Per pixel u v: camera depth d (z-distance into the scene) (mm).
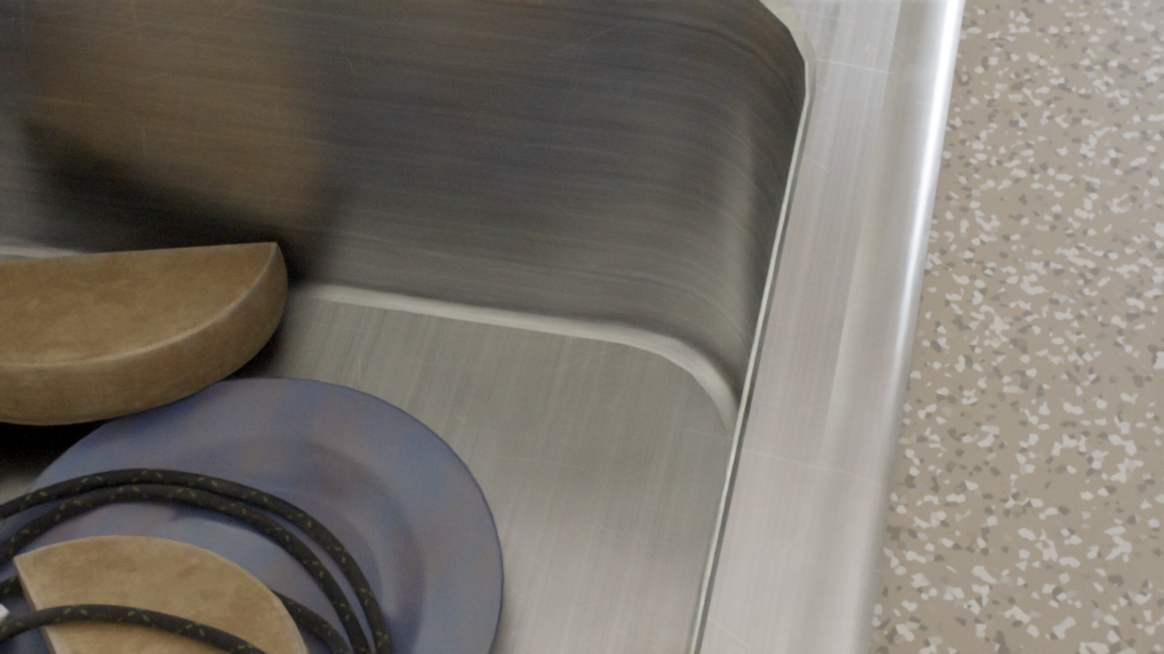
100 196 718
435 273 707
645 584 640
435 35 619
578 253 681
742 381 675
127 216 723
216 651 592
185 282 687
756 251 631
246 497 657
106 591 607
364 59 634
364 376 700
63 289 686
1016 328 486
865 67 542
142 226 725
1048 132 526
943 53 542
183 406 676
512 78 625
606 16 596
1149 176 515
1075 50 545
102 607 595
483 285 706
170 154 691
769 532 450
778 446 465
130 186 710
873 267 496
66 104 684
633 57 607
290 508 652
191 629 590
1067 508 452
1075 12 554
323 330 715
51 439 690
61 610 594
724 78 598
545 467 671
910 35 547
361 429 667
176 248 731
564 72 618
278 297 702
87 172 709
